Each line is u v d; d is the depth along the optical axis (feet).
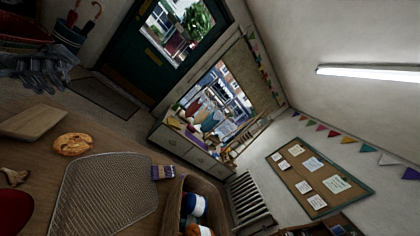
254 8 4.290
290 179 5.168
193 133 5.728
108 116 4.086
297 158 5.484
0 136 0.820
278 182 5.448
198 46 5.341
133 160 1.483
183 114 5.700
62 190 0.879
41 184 0.826
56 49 1.301
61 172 0.937
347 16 2.371
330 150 4.852
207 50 5.439
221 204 1.740
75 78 4.049
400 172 3.420
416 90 2.282
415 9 1.702
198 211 1.327
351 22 2.384
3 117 0.888
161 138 4.636
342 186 4.004
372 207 3.390
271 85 6.569
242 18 4.710
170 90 6.129
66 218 0.815
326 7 2.550
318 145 5.253
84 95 3.873
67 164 0.994
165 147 4.920
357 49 2.614
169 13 4.584
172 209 1.221
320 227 3.788
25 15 3.442
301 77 4.793
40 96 1.158
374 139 3.916
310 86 4.721
